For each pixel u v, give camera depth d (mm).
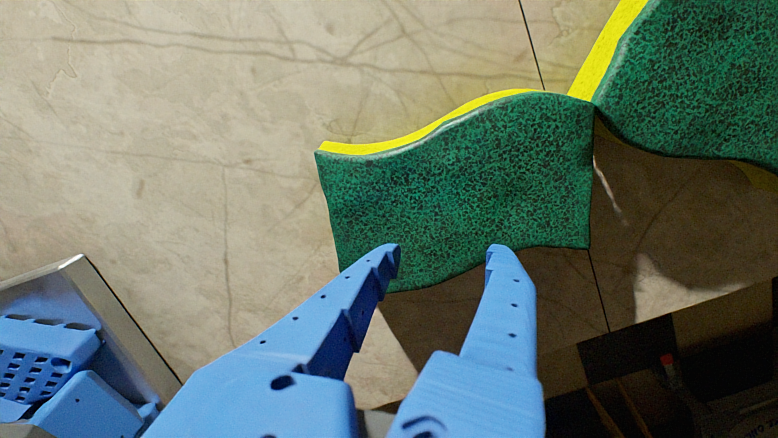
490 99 136
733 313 1111
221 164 164
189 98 153
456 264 153
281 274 186
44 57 147
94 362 190
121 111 156
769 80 124
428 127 150
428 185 141
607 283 187
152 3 140
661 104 128
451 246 150
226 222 175
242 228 177
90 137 160
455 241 148
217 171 166
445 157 137
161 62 148
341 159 137
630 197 169
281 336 84
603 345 1162
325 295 98
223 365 74
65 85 152
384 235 149
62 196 171
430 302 192
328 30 143
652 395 1245
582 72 143
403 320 197
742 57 122
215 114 156
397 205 144
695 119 129
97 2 140
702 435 985
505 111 129
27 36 144
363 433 56
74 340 172
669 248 179
